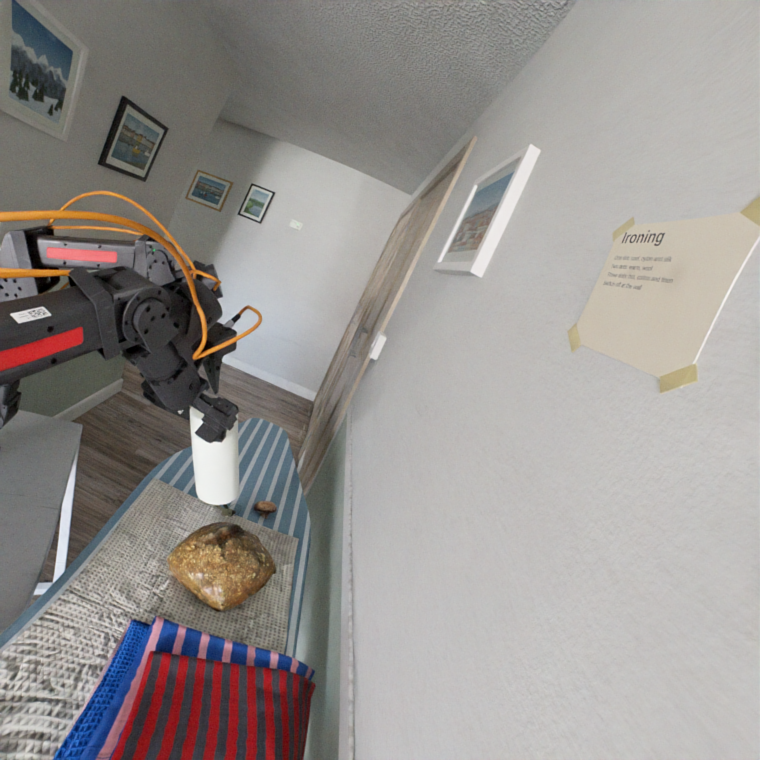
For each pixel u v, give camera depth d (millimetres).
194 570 531
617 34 466
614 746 146
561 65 670
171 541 622
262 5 1258
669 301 230
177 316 399
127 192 1643
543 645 209
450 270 804
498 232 645
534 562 261
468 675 255
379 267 3678
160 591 513
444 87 1410
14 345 234
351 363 2213
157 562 562
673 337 217
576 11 725
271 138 3469
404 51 1248
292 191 3626
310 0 1131
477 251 666
